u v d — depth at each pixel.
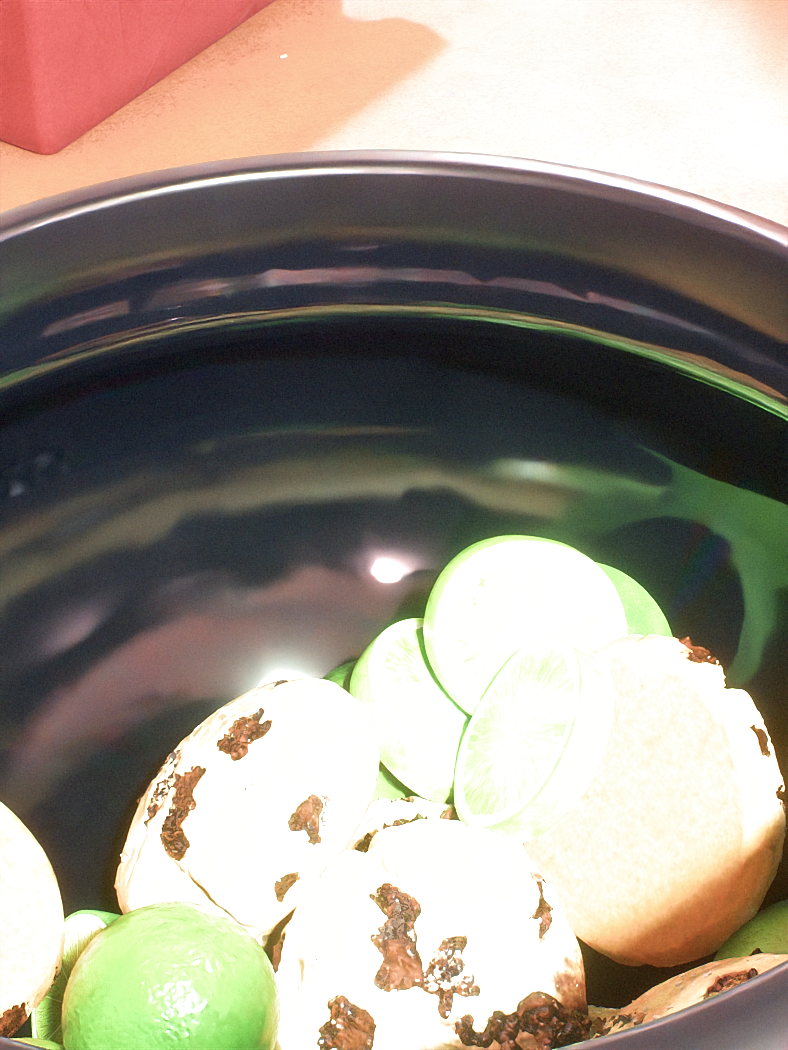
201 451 0.783
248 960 0.645
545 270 0.701
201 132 1.985
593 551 0.785
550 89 2.019
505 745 0.699
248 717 0.708
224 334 0.717
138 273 0.700
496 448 0.785
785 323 0.665
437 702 0.731
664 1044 0.460
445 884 0.653
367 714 0.720
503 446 0.784
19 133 1.964
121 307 0.702
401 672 0.730
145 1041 0.632
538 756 0.682
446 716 0.730
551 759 0.676
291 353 0.757
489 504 0.791
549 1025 0.641
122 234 0.691
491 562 0.721
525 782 0.682
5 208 1.910
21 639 0.774
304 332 0.725
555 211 0.689
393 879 0.665
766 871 0.674
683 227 0.672
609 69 2.040
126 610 0.788
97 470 0.775
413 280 0.710
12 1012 0.693
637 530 0.778
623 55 2.056
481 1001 0.640
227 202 0.695
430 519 0.795
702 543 0.769
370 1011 0.647
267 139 1.974
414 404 0.780
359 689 0.724
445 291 0.710
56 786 0.774
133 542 0.786
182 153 1.962
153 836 0.702
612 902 0.698
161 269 0.702
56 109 1.946
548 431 0.778
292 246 0.706
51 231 0.680
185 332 0.712
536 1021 0.639
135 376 0.747
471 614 0.721
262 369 0.765
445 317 0.715
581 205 0.684
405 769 0.718
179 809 0.698
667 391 0.740
